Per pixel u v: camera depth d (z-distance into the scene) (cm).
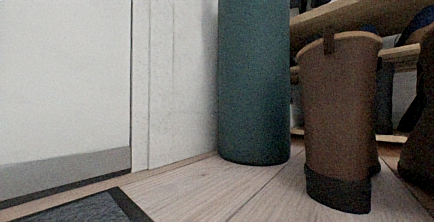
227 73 36.3
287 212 17.7
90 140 24.7
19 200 19.8
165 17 33.8
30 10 20.1
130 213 17.2
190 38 41.4
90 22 24.9
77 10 23.7
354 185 17.4
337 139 18.2
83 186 23.9
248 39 33.4
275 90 33.3
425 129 19.2
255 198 20.6
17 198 20.0
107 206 17.8
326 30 18.3
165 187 23.6
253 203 19.4
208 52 46.9
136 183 24.9
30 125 20.0
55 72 21.8
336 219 16.5
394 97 59.9
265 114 32.7
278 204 19.2
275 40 33.5
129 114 29.3
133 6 29.7
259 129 32.6
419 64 38.3
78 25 23.7
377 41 17.5
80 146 23.8
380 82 41.3
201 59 44.6
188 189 23.0
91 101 24.9
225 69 36.9
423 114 19.0
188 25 40.9
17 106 19.2
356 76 17.5
